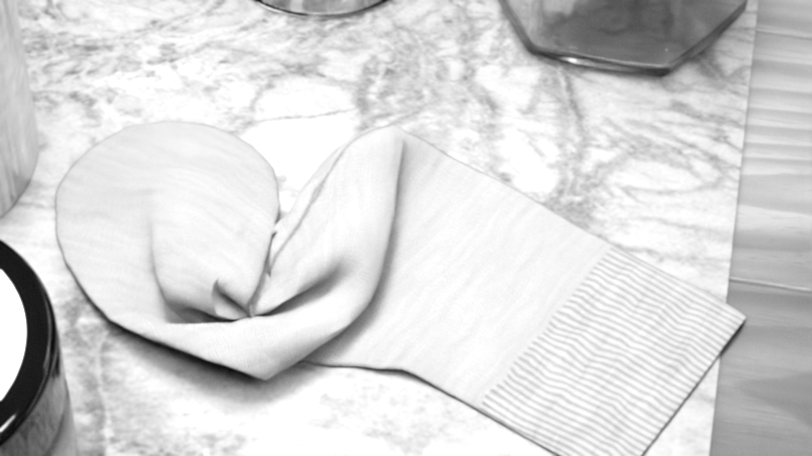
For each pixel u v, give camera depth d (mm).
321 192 592
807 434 569
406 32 672
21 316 502
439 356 579
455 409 571
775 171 636
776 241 616
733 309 595
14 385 488
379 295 595
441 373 576
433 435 565
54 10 677
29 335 498
